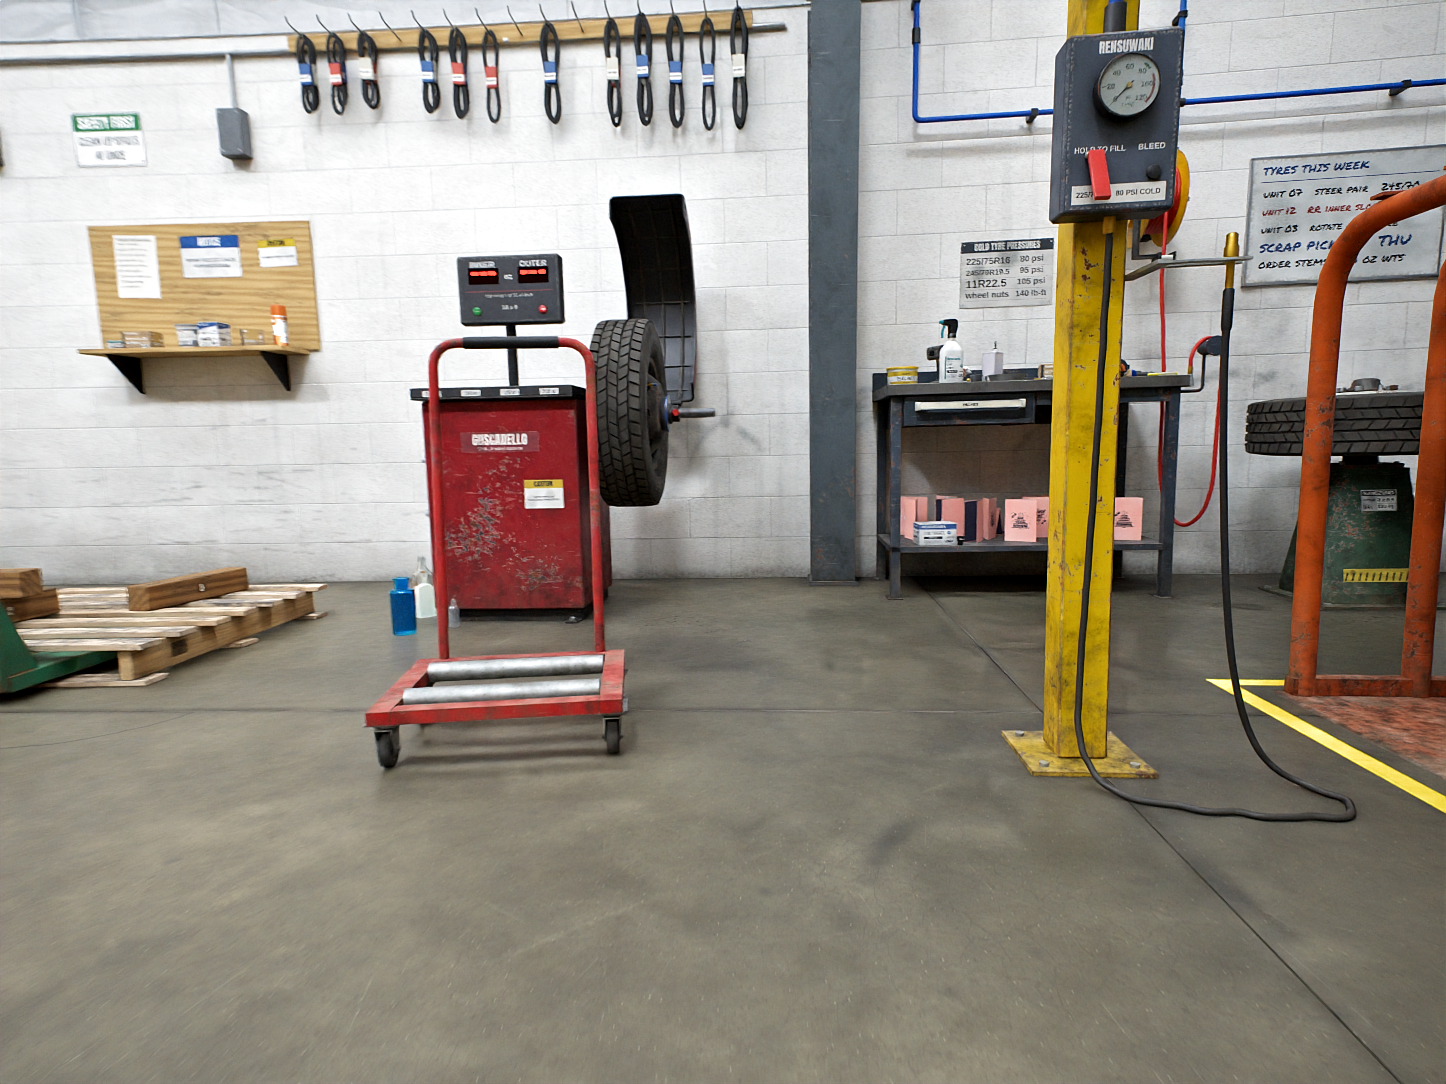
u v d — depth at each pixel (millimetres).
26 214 4280
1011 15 3811
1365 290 3839
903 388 3426
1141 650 2653
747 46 3856
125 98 4170
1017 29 3816
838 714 2093
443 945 1168
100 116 4187
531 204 4078
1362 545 3230
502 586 3249
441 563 2164
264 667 2687
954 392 3412
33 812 1653
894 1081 907
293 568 4406
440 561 2162
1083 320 1646
